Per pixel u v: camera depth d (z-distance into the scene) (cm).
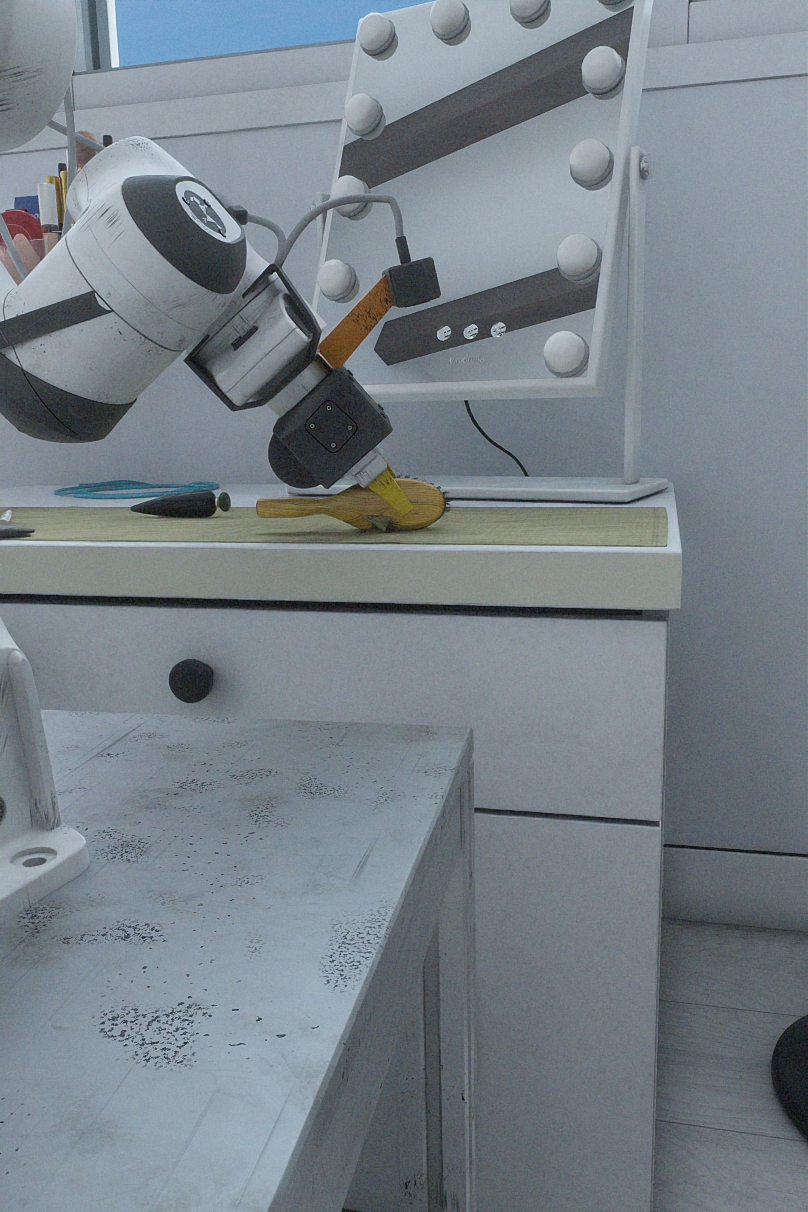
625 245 113.0
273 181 121.4
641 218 92.4
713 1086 95.2
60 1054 27.8
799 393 111.5
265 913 35.3
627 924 69.1
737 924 123.8
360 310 70.8
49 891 37.1
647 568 63.5
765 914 122.7
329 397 70.0
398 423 123.4
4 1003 30.3
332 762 50.1
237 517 87.2
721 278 111.2
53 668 76.6
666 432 115.8
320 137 119.0
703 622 119.0
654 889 68.2
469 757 53.5
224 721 57.1
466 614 68.1
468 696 68.8
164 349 61.8
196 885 37.5
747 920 123.4
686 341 113.4
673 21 108.6
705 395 114.0
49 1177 23.4
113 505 102.8
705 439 114.9
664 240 111.9
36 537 77.3
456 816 50.5
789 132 106.8
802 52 104.7
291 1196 23.5
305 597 69.6
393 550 67.5
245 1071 26.9
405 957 37.9
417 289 65.9
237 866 39.0
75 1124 25.1
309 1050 27.8
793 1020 104.9
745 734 120.3
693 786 123.1
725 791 122.2
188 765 50.2
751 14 106.7
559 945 70.7
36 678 77.2
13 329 59.8
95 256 58.1
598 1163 73.3
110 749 52.9
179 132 122.7
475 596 66.6
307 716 72.1
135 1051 27.9
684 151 109.7
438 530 75.2
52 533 79.6
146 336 60.3
